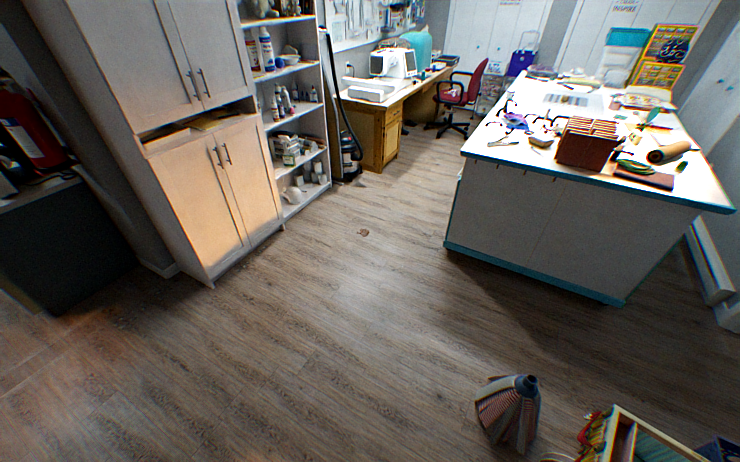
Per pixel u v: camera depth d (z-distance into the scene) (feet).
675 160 5.661
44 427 4.886
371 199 9.948
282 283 7.198
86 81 4.406
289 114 7.922
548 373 5.536
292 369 5.605
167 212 5.753
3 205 5.242
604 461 2.539
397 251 8.037
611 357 5.767
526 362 5.696
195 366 5.653
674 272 7.436
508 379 4.479
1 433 4.823
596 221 5.600
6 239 5.427
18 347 5.956
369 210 9.473
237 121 6.182
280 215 8.236
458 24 14.680
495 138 6.457
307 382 5.423
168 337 6.115
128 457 4.576
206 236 6.383
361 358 5.765
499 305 6.695
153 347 5.949
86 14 3.733
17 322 6.393
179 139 5.469
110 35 4.010
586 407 5.094
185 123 6.006
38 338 6.105
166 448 4.663
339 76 10.591
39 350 5.906
